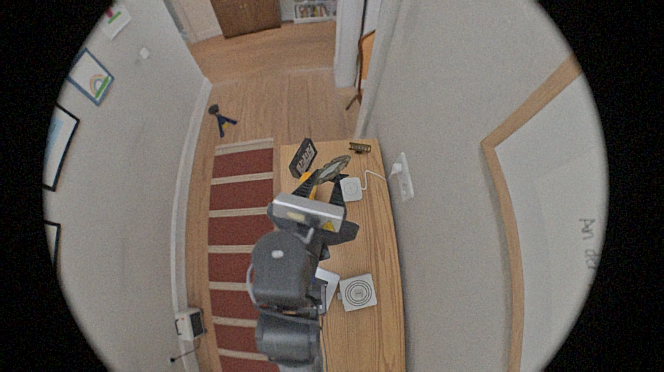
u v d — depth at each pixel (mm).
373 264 664
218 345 1220
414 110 506
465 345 282
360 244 687
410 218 615
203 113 1949
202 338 1234
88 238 568
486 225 276
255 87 2049
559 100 106
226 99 2007
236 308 1341
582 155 91
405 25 427
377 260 668
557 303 106
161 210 1275
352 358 553
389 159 772
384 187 753
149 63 1004
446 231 408
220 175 1700
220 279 1413
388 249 680
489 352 208
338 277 636
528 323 141
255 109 1939
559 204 125
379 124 843
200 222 1568
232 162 1739
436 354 387
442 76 344
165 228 1297
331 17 2462
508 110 199
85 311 421
